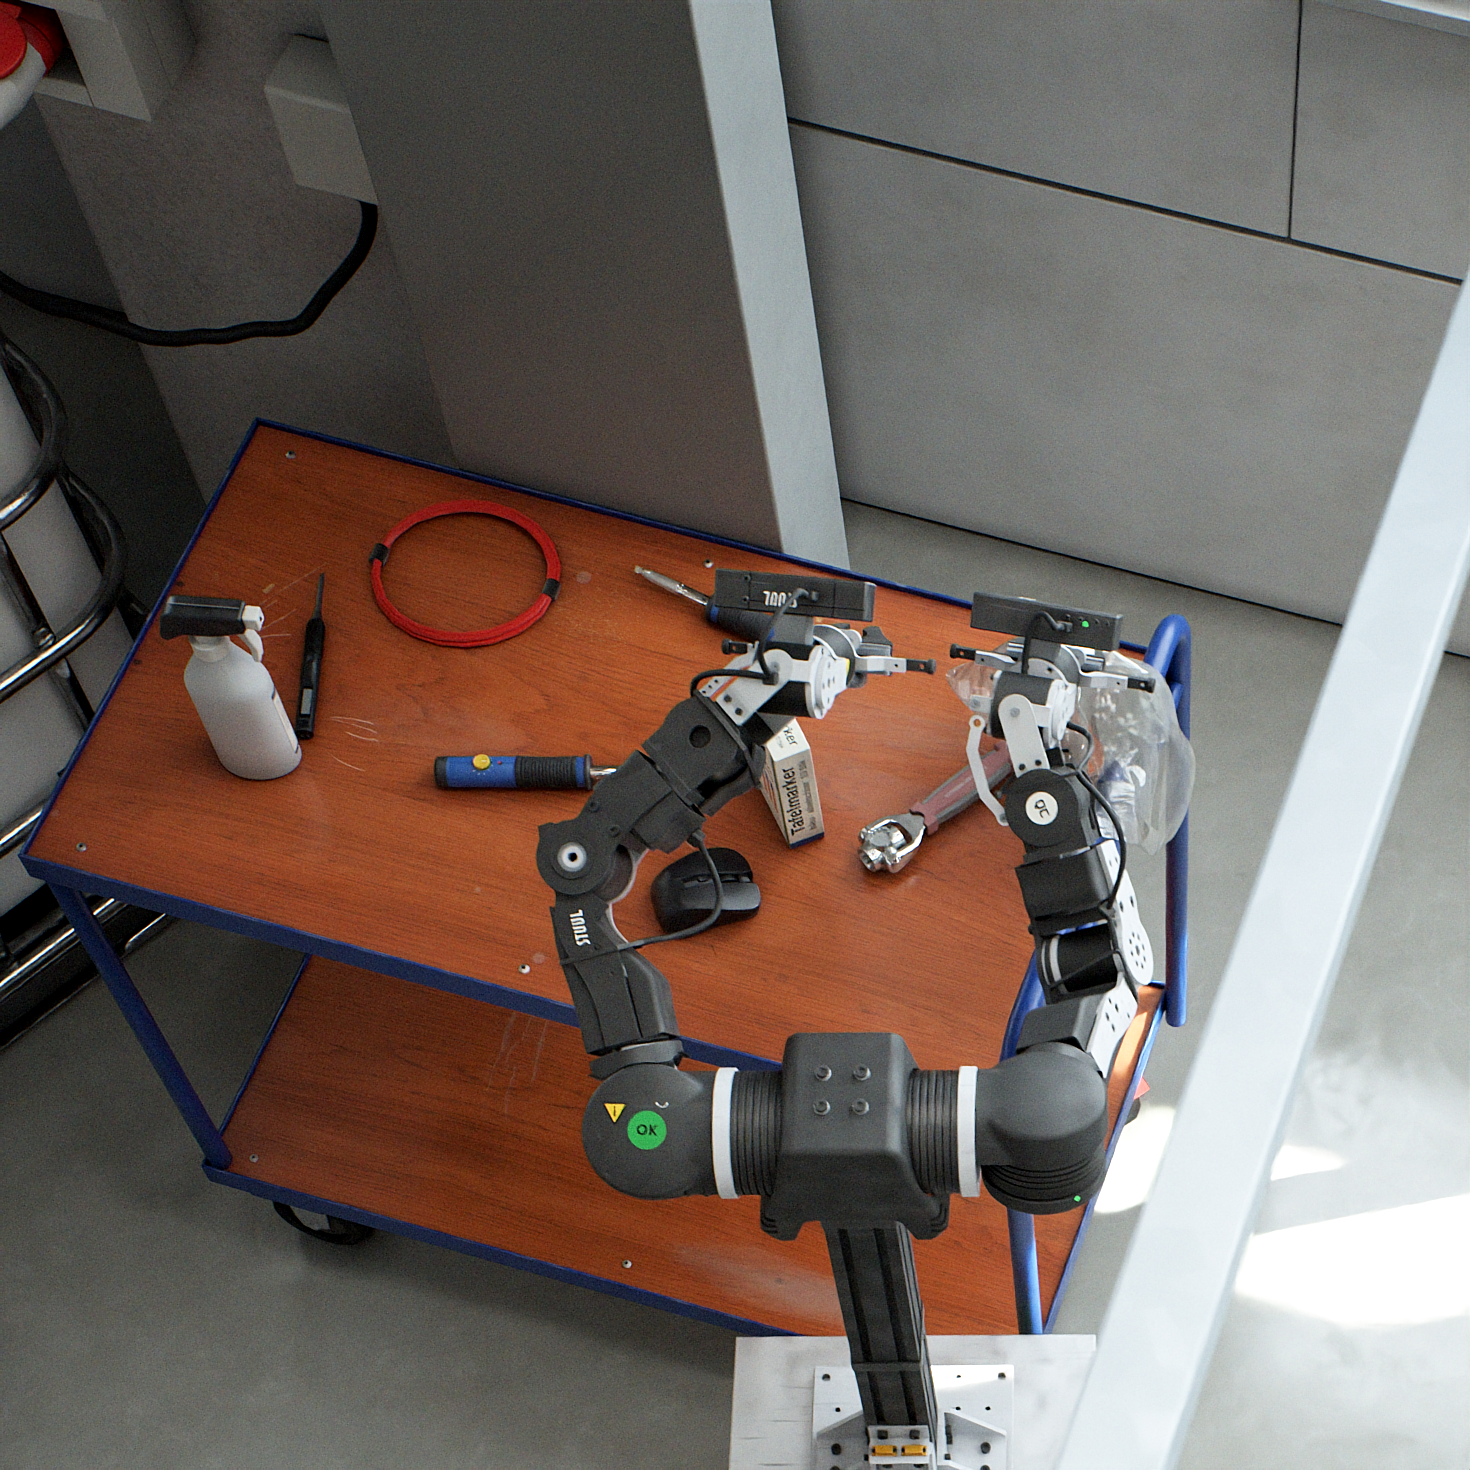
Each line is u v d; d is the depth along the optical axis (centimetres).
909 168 366.4
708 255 281.9
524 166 278.9
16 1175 381.0
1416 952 396.5
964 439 406.3
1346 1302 375.9
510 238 287.9
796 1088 246.1
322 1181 358.7
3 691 345.9
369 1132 361.4
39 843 303.0
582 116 271.2
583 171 277.2
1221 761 408.3
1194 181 354.9
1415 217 349.8
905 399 402.8
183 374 348.1
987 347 389.5
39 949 380.3
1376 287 360.9
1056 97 350.0
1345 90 336.9
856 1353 283.3
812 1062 247.2
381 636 313.7
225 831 303.8
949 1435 312.7
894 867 300.3
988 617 265.4
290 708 309.9
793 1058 247.4
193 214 323.1
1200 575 416.5
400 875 302.0
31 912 385.3
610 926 254.1
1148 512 408.2
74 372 432.9
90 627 349.8
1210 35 335.8
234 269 329.0
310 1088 363.7
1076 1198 251.8
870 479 419.4
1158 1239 124.8
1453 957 396.2
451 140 278.8
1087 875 262.7
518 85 270.2
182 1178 381.1
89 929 313.6
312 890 301.2
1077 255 370.7
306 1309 373.9
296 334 312.0
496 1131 361.6
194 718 309.3
